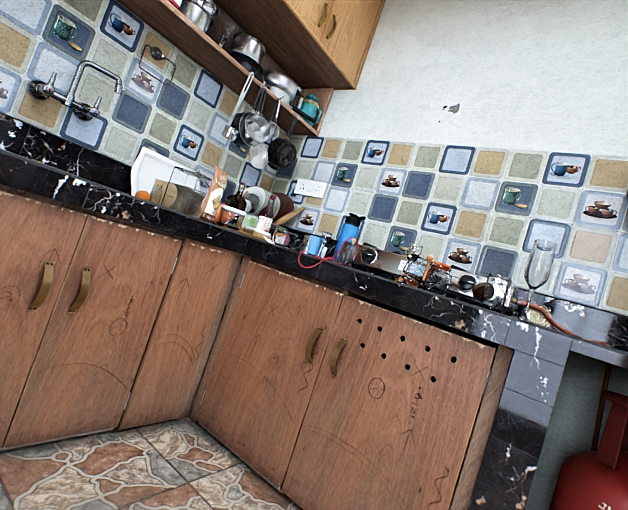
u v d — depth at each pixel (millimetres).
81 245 1001
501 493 840
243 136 1779
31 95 1329
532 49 1708
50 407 1032
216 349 1458
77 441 1112
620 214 1385
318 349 1203
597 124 1498
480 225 1648
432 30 2026
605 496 853
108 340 1121
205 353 1456
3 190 859
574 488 917
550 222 1502
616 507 831
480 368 939
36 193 874
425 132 1906
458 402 948
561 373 831
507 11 1817
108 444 1144
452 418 947
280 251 1352
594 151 1482
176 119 1796
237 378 1357
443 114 1875
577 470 936
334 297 1215
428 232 1770
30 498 865
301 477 1133
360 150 2094
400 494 972
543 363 853
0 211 848
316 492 1096
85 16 1411
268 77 1964
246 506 1070
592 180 1458
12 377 942
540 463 1349
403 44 2109
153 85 1671
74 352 1050
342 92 2274
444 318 990
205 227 1282
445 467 930
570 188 1492
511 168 1633
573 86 1578
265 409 1260
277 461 1190
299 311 1277
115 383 1171
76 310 1029
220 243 1351
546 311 1155
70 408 1077
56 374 1025
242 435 1287
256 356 1333
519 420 853
